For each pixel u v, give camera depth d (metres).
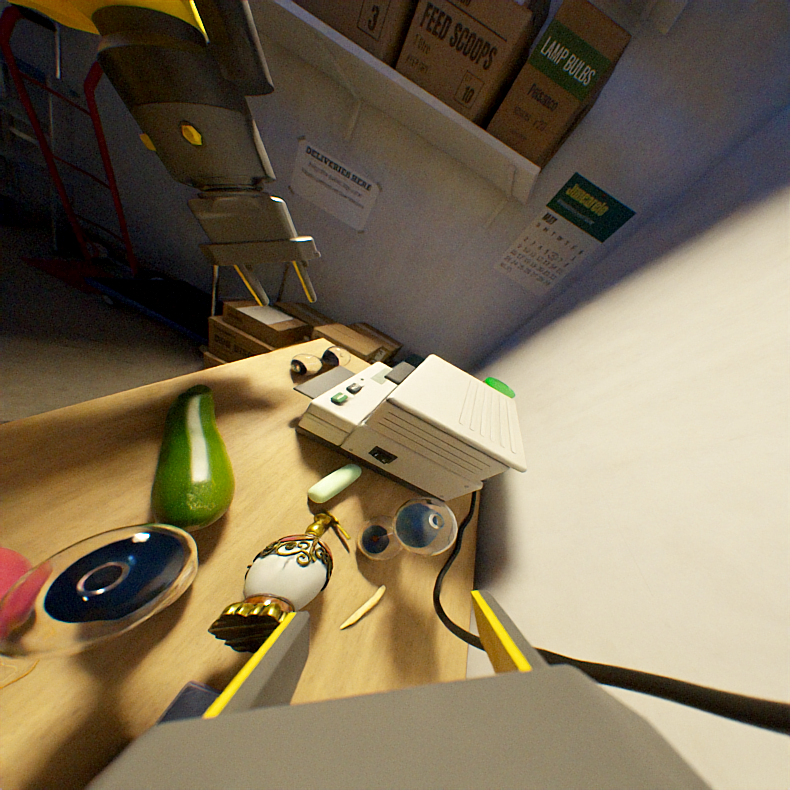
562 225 0.935
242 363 0.361
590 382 0.403
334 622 0.190
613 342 0.441
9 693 0.117
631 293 0.534
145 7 0.141
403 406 0.221
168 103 0.162
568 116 0.622
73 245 1.368
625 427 0.282
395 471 0.298
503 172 0.780
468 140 0.718
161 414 0.250
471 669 0.216
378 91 0.750
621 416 0.299
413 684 0.184
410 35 0.608
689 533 0.172
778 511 0.149
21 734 0.111
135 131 1.140
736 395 0.216
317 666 0.168
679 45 0.646
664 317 0.379
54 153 1.146
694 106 0.696
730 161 0.671
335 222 1.150
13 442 0.183
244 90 0.184
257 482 0.242
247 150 0.193
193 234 1.398
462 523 0.319
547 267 1.032
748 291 0.291
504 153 0.679
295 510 0.239
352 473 0.276
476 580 0.284
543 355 0.672
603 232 0.915
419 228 1.072
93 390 0.936
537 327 0.962
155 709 0.130
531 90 0.611
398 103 0.749
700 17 0.615
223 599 0.172
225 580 0.180
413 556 0.259
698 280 0.382
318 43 0.666
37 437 0.192
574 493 0.269
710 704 0.063
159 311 1.224
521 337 1.050
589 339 0.525
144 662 0.139
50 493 0.172
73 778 0.109
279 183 1.112
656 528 0.189
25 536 0.153
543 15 0.622
